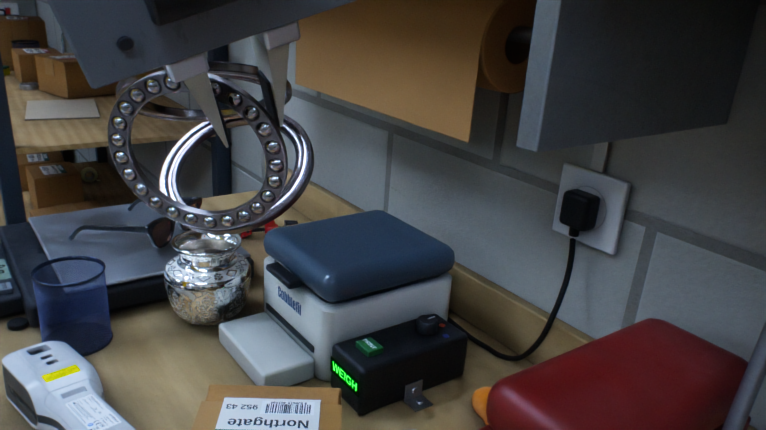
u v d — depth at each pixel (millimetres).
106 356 760
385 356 688
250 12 281
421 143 938
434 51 685
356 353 690
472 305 871
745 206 573
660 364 503
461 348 740
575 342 734
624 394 463
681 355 517
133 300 855
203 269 795
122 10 252
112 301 838
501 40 639
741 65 550
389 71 755
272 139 356
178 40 273
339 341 716
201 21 272
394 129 987
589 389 466
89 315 818
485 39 626
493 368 783
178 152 444
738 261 588
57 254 901
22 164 2199
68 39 251
